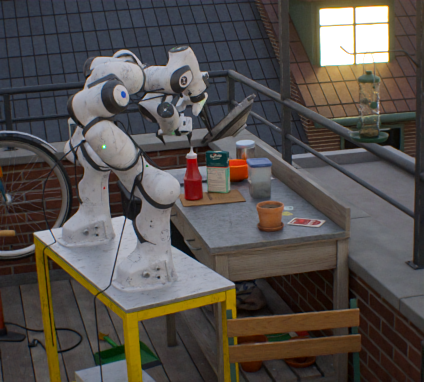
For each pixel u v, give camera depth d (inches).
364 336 136.00
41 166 208.18
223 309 122.87
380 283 125.76
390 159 135.67
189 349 178.12
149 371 169.72
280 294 175.45
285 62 179.66
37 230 211.75
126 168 116.17
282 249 134.24
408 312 117.68
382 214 254.85
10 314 197.27
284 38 178.36
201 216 144.45
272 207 136.72
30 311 198.62
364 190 278.08
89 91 114.69
